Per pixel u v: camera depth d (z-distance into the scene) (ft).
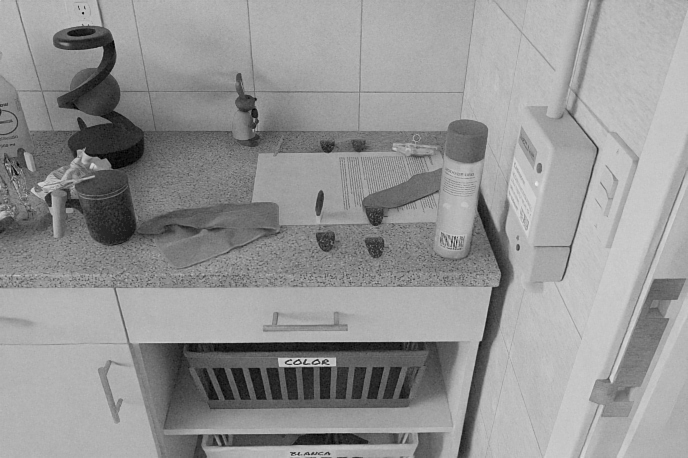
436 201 4.032
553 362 2.842
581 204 2.487
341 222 3.811
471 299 3.584
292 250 3.562
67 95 4.007
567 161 2.370
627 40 2.126
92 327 3.650
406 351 4.094
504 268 3.647
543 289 2.975
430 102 4.802
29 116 4.802
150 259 3.474
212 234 3.629
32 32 4.433
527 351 3.220
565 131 2.462
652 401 2.252
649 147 1.893
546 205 2.483
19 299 3.516
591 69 2.421
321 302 3.574
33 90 4.682
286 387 4.353
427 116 4.869
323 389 4.662
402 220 3.838
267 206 3.947
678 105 1.734
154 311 3.588
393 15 4.415
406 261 3.486
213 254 3.512
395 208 3.954
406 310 3.623
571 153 2.350
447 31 4.488
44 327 3.643
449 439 4.553
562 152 2.347
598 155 2.359
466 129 3.119
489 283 3.441
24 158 4.275
